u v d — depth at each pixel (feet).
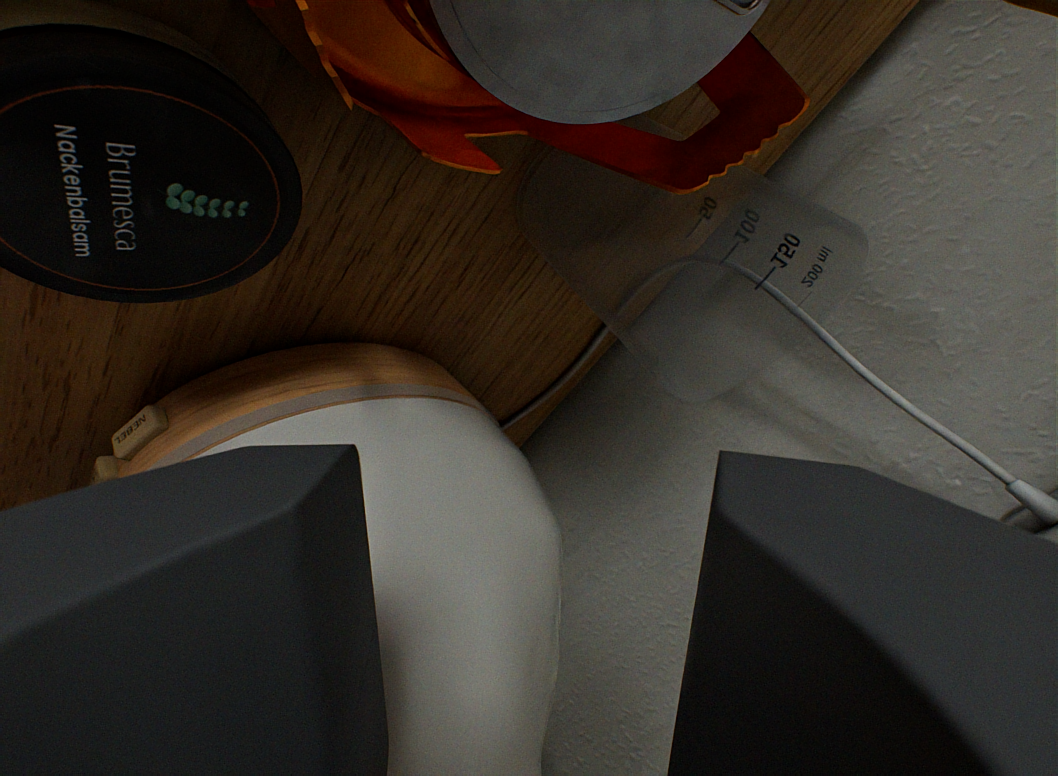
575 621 1.111
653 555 1.000
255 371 0.621
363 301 0.675
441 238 0.653
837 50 0.693
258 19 0.426
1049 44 0.668
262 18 0.368
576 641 1.107
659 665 0.984
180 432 0.582
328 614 0.183
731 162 0.448
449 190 0.609
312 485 0.170
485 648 0.522
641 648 1.009
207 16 0.412
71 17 0.341
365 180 0.559
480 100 0.536
